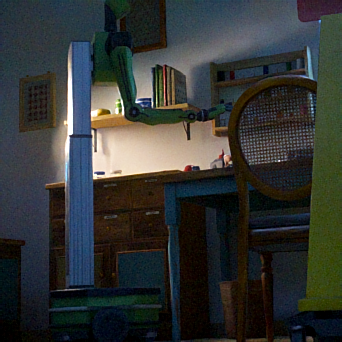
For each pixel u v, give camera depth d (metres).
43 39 5.320
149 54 4.980
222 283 4.097
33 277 5.045
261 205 4.442
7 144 5.294
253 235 3.150
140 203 4.412
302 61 4.515
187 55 4.873
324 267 2.537
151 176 4.398
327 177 2.612
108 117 4.772
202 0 4.895
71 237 3.919
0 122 5.347
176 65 4.892
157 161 4.834
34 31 5.360
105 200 4.503
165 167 4.806
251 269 4.489
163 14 4.963
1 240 4.388
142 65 4.986
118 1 4.289
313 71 4.537
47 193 5.107
